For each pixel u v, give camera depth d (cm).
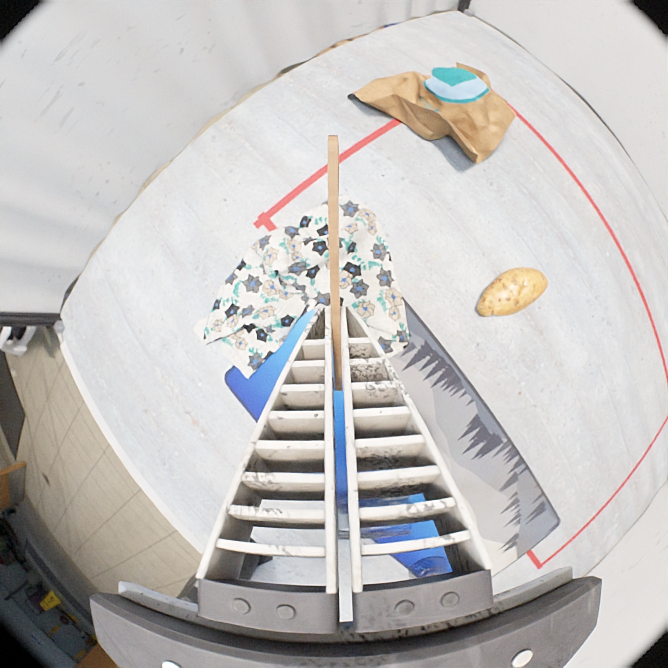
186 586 27.1
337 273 11.0
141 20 13.2
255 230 38.9
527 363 36.1
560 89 33.0
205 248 39.6
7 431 147.5
